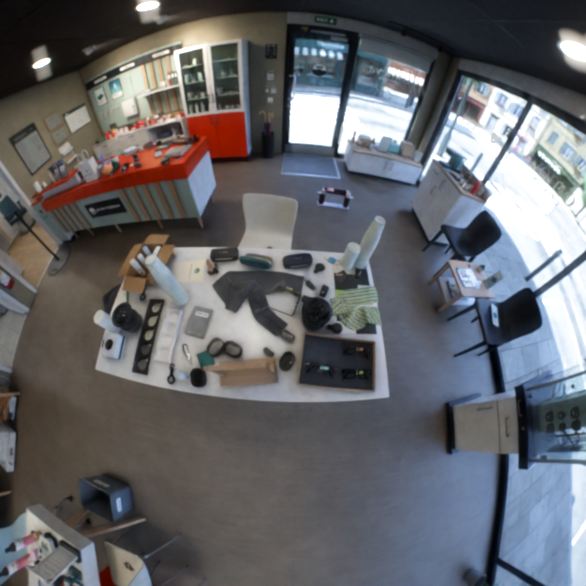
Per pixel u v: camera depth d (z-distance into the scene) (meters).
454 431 1.255
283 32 1.407
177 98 2.134
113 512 0.582
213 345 0.844
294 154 3.292
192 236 2.164
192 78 1.892
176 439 1.200
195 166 1.632
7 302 1.083
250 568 0.672
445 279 1.901
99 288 1.755
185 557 0.638
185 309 0.946
